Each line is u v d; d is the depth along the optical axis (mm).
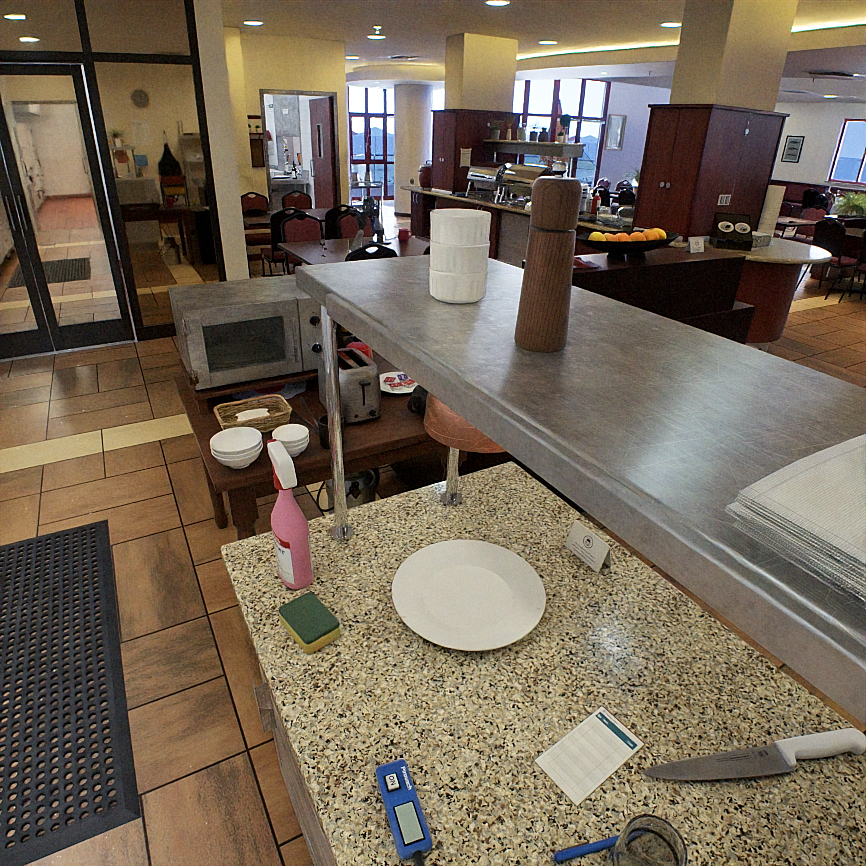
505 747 754
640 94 12011
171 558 2381
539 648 906
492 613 963
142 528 2552
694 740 765
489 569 1059
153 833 1423
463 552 1087
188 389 2167
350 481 2451
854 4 4204
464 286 720
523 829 660
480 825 663
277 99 9978
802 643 267
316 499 2570
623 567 1082
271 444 950
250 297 1989
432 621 936
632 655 896
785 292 4472
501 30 6415
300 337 2054
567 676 859
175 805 1491
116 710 1727
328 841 649
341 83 7672
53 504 2689
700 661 886
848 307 6477
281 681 838
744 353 598
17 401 3686
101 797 1496
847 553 269
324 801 684
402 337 617
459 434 762
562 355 574
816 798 689
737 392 503
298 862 1381
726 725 785
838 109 12462
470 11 5458
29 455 3082
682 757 742
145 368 4237
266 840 1424
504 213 6751
